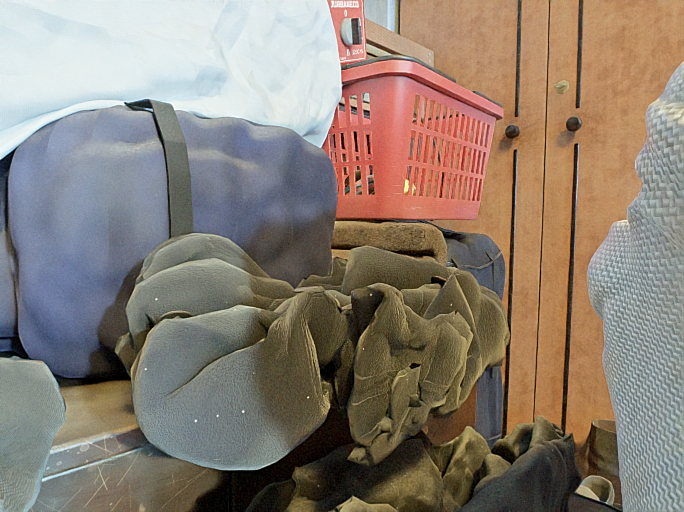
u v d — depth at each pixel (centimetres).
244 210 49.9
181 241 37.3
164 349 27.6
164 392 26.9
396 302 29.6
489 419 106.9
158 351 27.3
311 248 58.6
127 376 46.1
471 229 129.6
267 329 31.3
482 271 101.7
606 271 21.8
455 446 56.4
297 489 40.1
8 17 39.6
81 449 32.3
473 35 127.2
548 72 114.0
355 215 78.8
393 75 70.5
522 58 118.3
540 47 115.1
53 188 38.9
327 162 60.5
